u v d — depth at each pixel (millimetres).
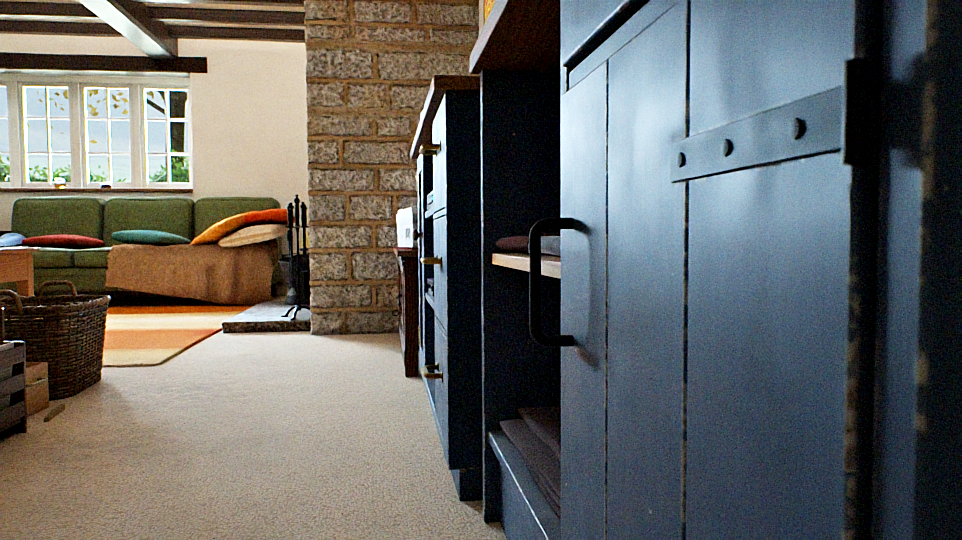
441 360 1429
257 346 3244
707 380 349
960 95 214
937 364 218
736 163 312
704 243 350
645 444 434
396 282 3651
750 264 306
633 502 456
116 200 5777
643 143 430
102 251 5074
